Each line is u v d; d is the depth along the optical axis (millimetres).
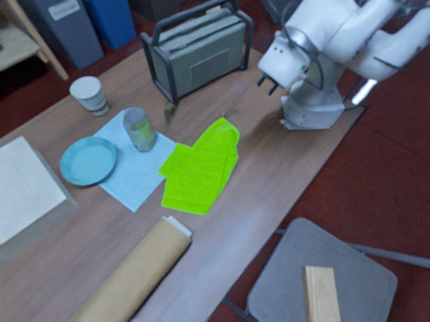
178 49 596
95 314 400
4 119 1637
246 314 949
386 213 1325
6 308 476
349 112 718
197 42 618
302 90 624
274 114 713
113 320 404
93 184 605
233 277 504
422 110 1680
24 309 475
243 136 675
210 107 726
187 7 2287
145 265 437
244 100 739
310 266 751
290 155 646
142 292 431
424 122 1629
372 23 333
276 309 726
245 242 538
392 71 445
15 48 1550
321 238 827
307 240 824
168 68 587
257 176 616
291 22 375
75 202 572
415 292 1141
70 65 1897
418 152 1515
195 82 711
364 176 1434
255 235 545
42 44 1564
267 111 719
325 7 348
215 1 603
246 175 618
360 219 1309
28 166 552
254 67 811
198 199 572
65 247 532
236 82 776
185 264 516
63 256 523
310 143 665
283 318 715
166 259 453
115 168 623
